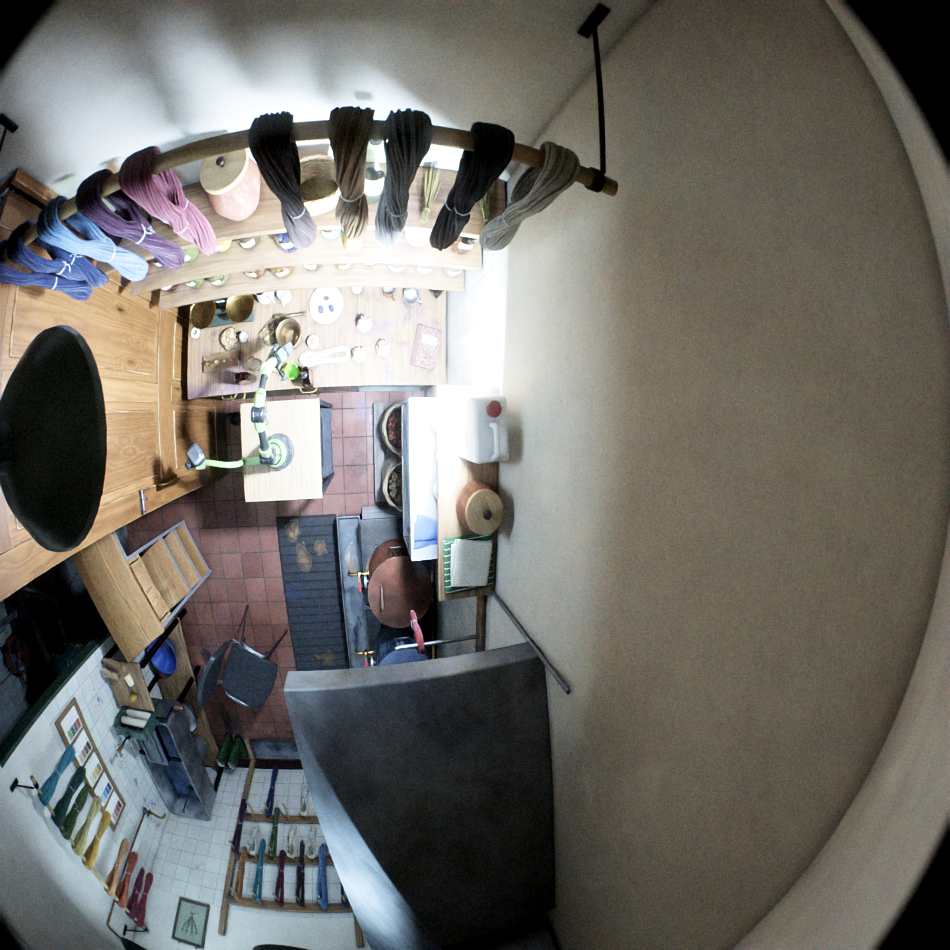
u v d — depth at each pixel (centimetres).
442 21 41.7
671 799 45.6
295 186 49.5
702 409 44.9
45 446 25.8
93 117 26.9
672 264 46.2
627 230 55.2
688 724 45.4
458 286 161.4
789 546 30.3
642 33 32.1
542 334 94.1
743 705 35.0
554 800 88.9
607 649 70.3
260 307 171.7
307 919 157.4
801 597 27.9
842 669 20.0
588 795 72.2
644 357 56.7
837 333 20.5
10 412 20.7
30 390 23.1
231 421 236.3
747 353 35.2
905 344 10.9
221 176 64.4
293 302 176.5
